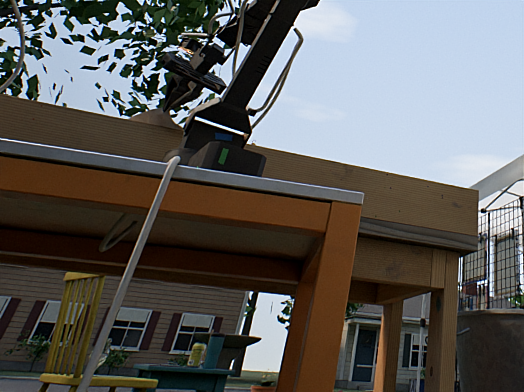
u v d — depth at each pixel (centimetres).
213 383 272.1
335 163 120.6
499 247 445.7
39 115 99.8
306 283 93.9
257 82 85.0
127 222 77.0
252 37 105.1
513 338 132.0
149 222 50.9
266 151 115.1
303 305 91.8
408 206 122.8
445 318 116.1
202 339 358.0
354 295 150.0
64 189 53.6
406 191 124.6
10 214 76.6
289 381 85.1
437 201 126.8
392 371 139.5
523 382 127.2
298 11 86.3
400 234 118.4
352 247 59.6
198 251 91.3
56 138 99.0
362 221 116.2
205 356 295.4
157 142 106.4
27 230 85.8
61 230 84.4
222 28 108.7
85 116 103.1
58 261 125.2
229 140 84.0
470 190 132.5
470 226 127.1
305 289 93.4
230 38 107.8
